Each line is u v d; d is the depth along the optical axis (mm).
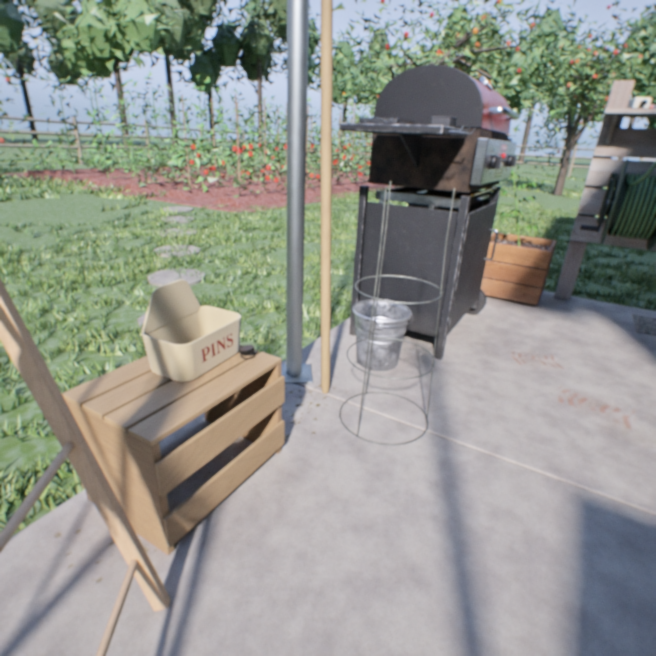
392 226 1707
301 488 1087
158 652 729
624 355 1900
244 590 836
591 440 1324
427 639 768
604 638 784
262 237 4529
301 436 1277
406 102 1531
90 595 813
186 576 857
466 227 1579
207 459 914
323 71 1132
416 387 1567
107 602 803
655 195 1934
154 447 786
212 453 924
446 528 993
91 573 854
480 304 2230
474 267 1896
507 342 1971
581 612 827
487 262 2467
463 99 1436
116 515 689
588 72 8540
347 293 3012
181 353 924
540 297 2528
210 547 919
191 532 952
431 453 1234
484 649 757
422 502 1062
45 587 824
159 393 919
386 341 1600
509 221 6382
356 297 1884
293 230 1369
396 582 865
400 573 884
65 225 4659
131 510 914
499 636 779
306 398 1467
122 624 768
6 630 751
